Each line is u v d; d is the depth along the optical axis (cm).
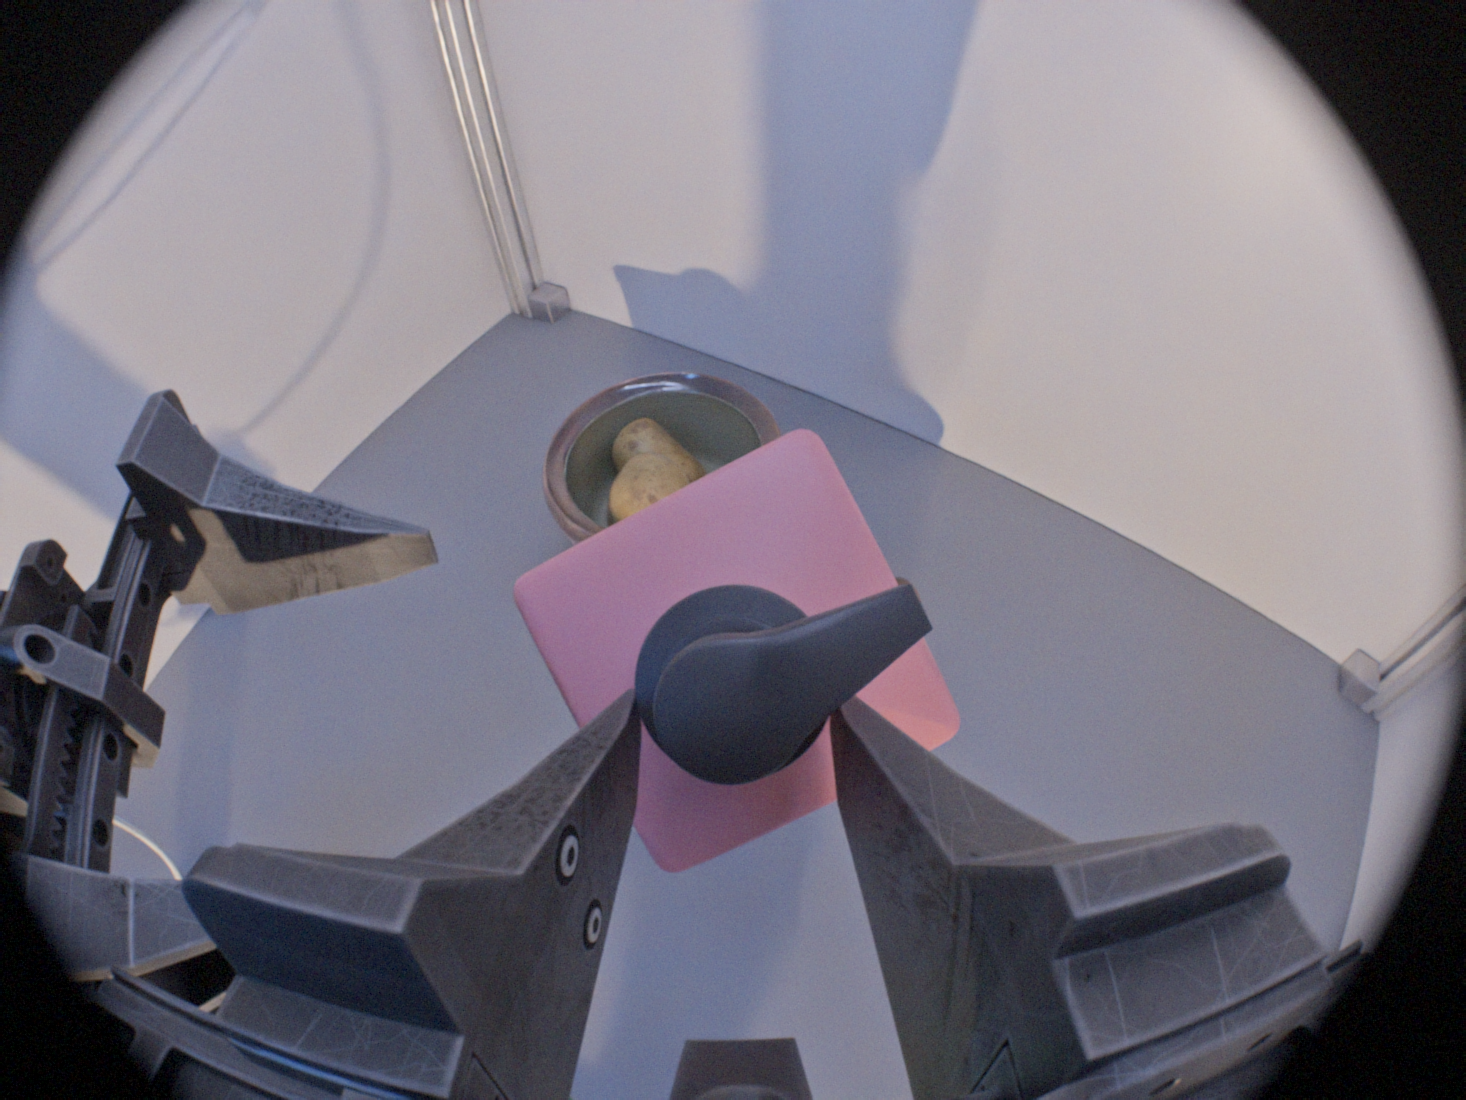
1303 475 40.3
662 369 76.0
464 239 72.9
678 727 9.1
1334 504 39.3
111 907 6.7
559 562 15.0
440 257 71.3
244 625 60.6
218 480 12.6
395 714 54.3
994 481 63.7
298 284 56.7
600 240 71.8
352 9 42.7
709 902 44.6
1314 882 36.7
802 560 14.3
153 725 11.2
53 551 9.7
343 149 52.5
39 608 9.4
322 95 46.6
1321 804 40.5
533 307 82.4
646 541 14.8
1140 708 49.2
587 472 61.1
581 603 14.7
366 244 61.6
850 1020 38.7
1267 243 30.8
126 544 12.8
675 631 11.6
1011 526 60.6
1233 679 49.2
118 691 10.0
